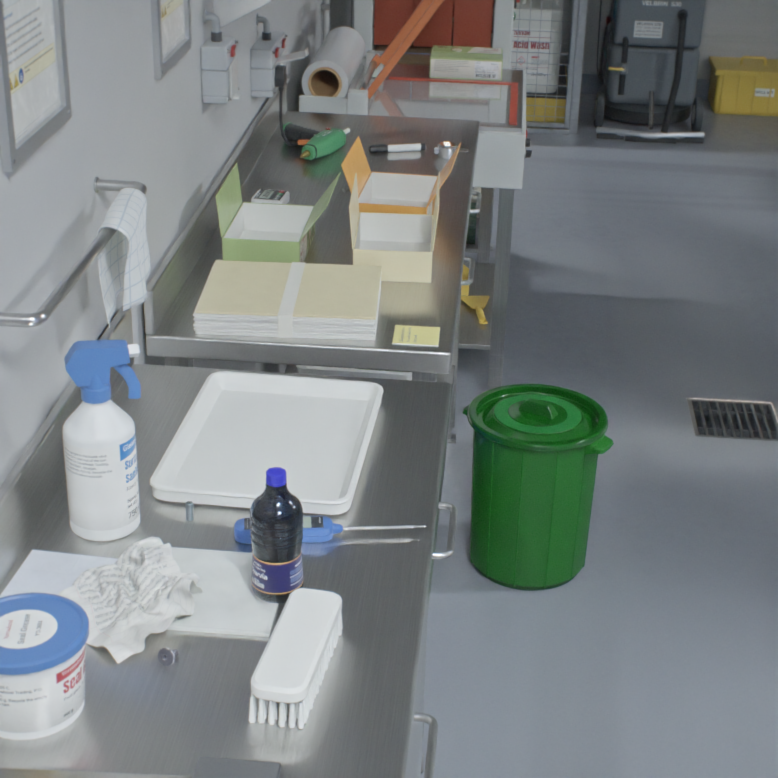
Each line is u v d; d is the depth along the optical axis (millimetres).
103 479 1775
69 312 1997
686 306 4964
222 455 2022
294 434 2085
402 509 1907
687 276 5223
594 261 5337
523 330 4737
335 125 3589
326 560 1790
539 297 5002
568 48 7521
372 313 2404
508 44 4531
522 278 5161
